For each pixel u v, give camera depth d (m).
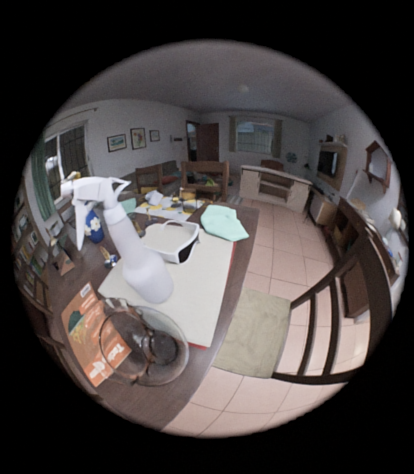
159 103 1.594
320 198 1.497
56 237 0.467
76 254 0.294
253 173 2.115
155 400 0.061
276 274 1.121
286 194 2.333
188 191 0.492
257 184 2.217
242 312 0.473
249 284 1.067
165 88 0.989
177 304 0.241
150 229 0.456
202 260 0.337
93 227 0.354
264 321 0.427
